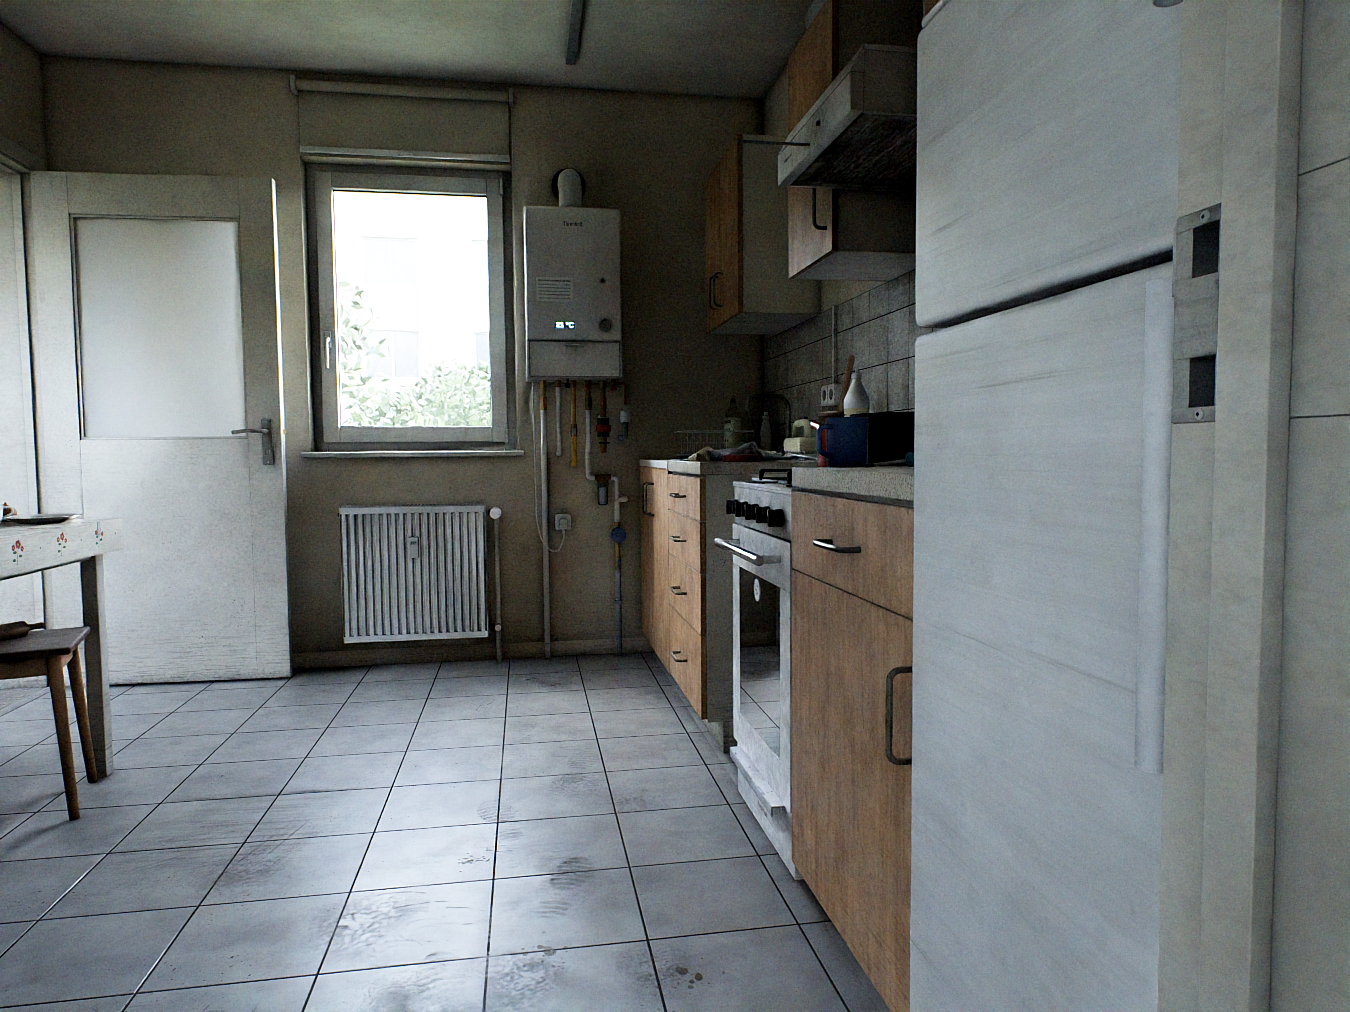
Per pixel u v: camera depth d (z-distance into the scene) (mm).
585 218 3634
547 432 3955
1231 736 408
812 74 2388
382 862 2003
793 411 3653
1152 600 603
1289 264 383
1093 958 766
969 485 965
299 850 2068
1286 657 392
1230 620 407
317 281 3830
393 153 3748
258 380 3561
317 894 1861
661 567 3425
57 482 3480
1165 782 468
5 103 3267
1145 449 603
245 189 3511
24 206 3446
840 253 2303
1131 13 696
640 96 3938
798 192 2528
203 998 1507
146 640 3561
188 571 3568
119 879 1934
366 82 3737
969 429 962
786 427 3553
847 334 3029
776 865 1972
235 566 3591
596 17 3258
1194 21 438
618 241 3663
